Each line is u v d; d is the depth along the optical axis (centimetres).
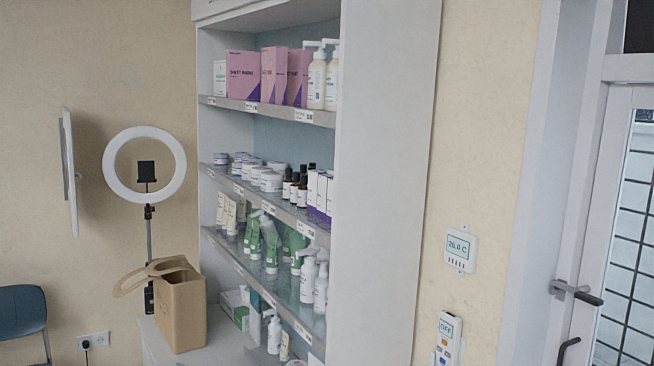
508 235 88.0
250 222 154.3
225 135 180.3
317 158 143.1
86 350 245.7
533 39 80.6
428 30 95.9
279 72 124.6
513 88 84.8
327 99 104.8
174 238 260.9
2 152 212.9
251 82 152.0
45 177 223.5
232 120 180.5
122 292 151.7
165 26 236.8
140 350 263.8
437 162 102.8
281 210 116.0
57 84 218.4
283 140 162.9
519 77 83.6
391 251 102.9
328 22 132.2
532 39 80.8
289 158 159.8
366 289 101.5
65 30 215.7
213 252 187.4
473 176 94.3
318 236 100.6
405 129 98.1
